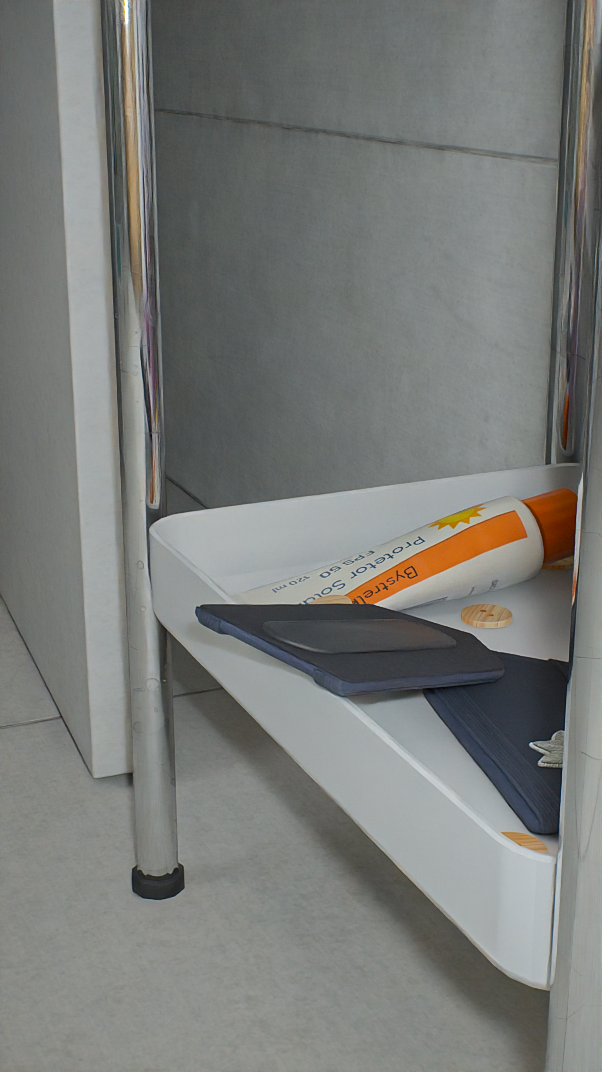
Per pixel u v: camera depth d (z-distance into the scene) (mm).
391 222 861
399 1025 581
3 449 918
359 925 646
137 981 608
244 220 1062
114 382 698
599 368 299
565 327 671
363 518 647
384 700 526
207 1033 577
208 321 1154
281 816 736
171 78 1159
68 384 702
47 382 753
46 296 730
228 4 1037
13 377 851
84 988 604
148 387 597
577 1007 342
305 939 636
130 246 579
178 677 894
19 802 750
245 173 1049
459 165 784
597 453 304
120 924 647
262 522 628
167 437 1281
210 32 1074
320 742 461
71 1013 589
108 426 704
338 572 608
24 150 742
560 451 688
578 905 335
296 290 995
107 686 742
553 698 511
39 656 874
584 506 310
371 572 600
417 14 803
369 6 851
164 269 1232
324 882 678
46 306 732
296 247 986
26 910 658
